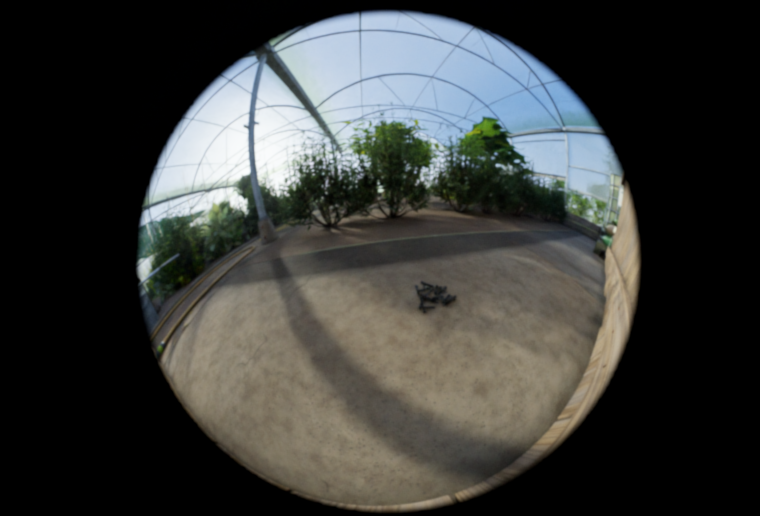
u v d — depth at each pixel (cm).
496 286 32.7
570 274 26.4
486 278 36.7
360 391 15.0
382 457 5.2
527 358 13.1
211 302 28.0
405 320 27.9
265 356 17.5
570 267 30.1
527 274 34.3
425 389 14.7
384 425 10.0
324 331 25.7
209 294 32.7
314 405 11.7
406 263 49.1
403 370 18.2
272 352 18.9
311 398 12.7
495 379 12.7
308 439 6.0
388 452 6.0
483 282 35.3
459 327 24.2
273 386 12.4
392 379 16.9
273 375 14.4
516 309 23.9
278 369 15.9
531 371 10.5
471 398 11.5
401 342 23.2
